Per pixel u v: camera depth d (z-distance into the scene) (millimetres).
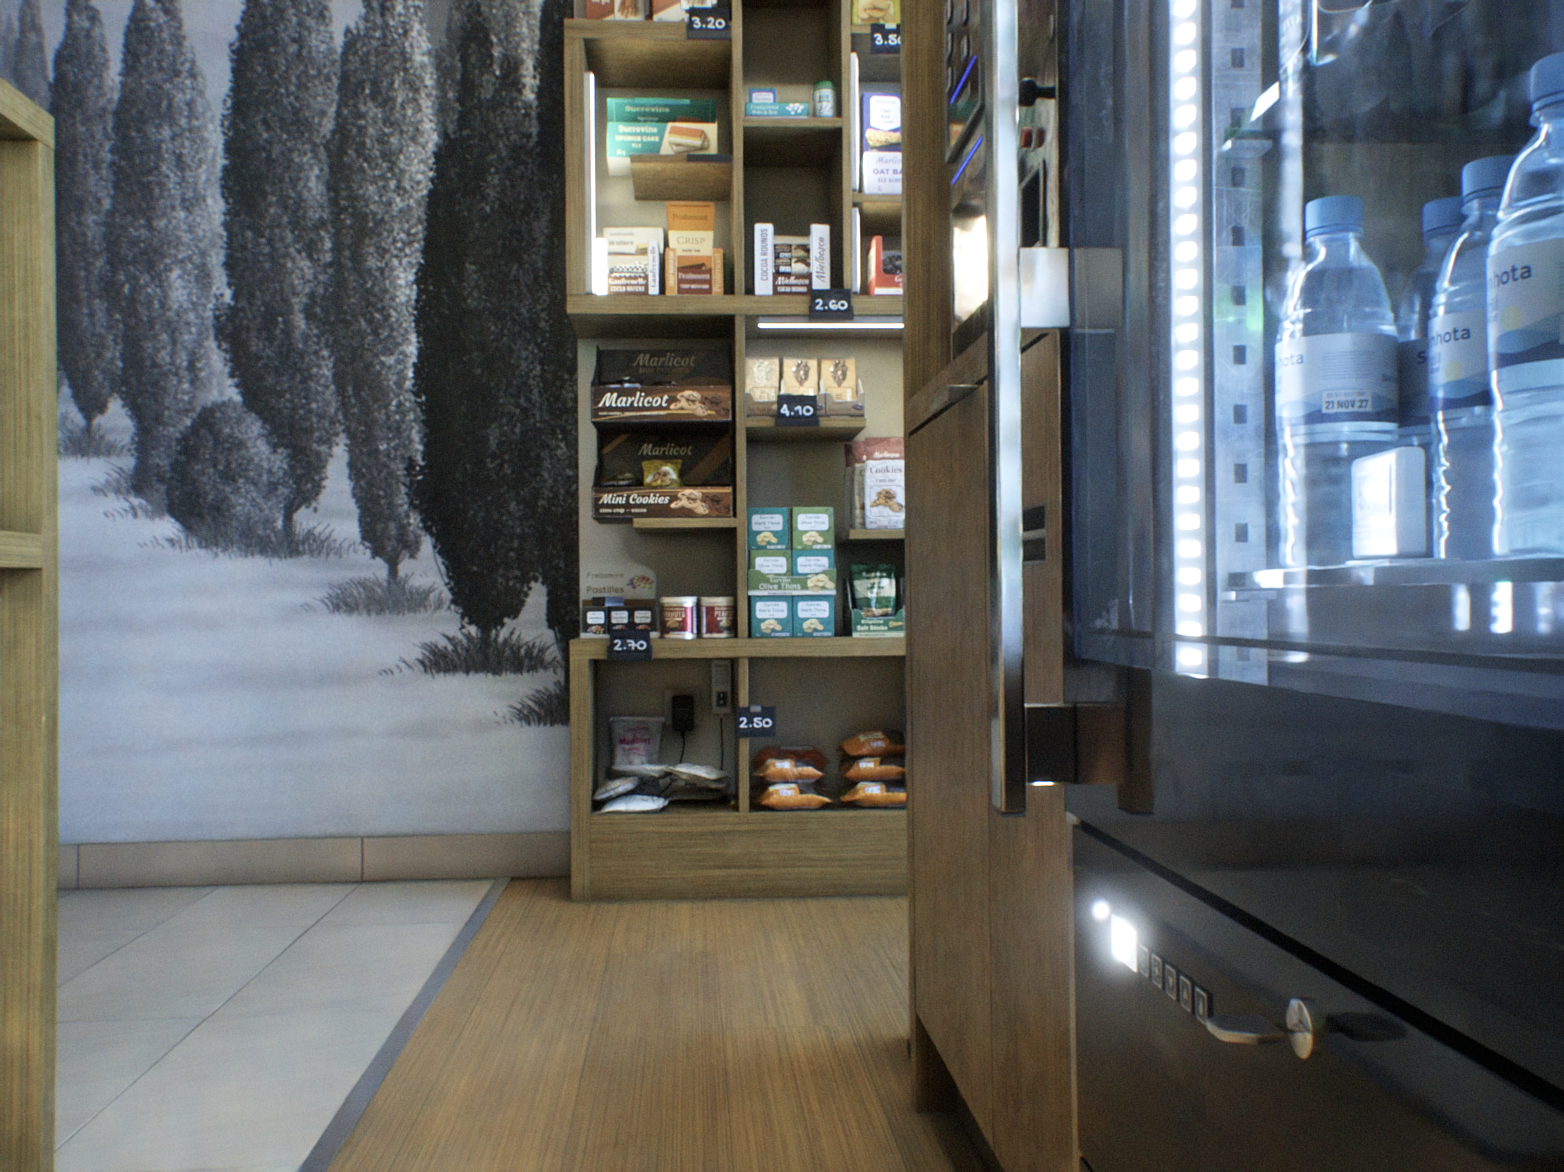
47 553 1568
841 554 3433
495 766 3379
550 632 3391
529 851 3370
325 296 3373
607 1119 1806
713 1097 1880
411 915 2984
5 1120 1548
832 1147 1708
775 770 3181
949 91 1674
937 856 1648
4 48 3341
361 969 2556
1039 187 1239
